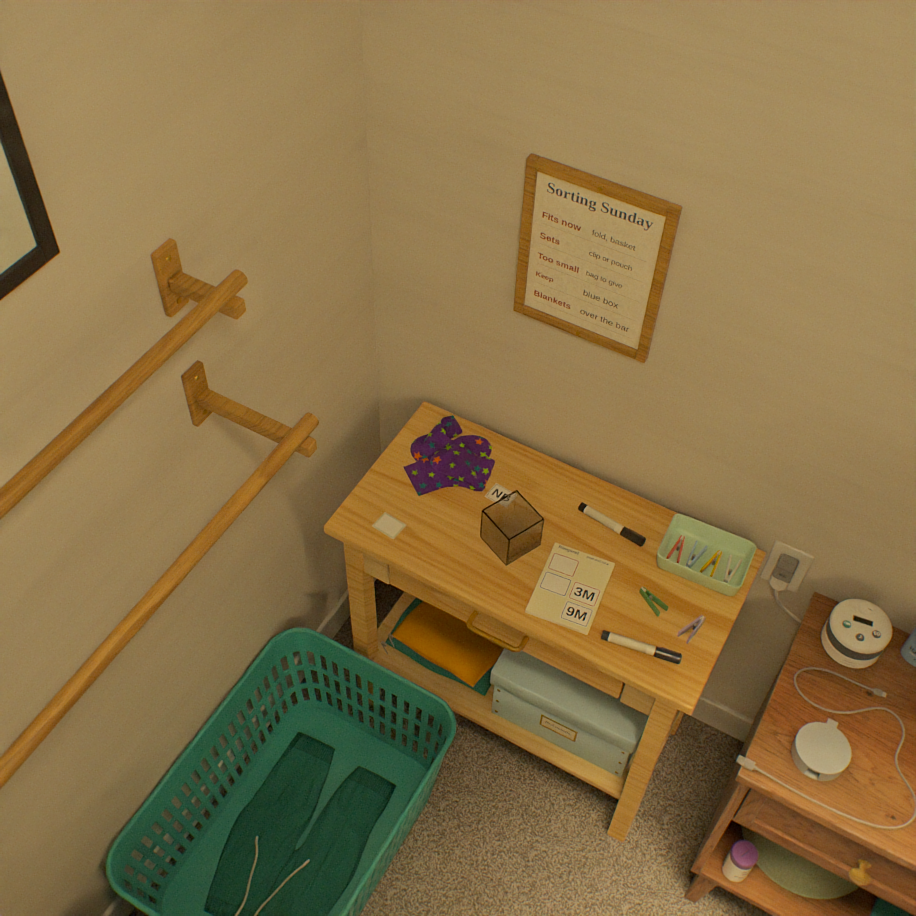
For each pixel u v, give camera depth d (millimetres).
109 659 1280
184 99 1304
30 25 1057
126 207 1290
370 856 2199
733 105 1375
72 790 1742
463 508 1938
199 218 1426
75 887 1890
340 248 1805
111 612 1628
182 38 1257
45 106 1116
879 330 1494
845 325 1516
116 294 1338
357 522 1913
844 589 1891
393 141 1709
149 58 1222
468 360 1983
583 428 1950
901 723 1737
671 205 1516
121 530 1562
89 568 1529
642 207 1534
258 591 2069
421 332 1996
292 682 2396
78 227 1231
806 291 1510
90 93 1164
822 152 1358
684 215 1527
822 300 1507
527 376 1930
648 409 1832
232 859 2181
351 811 2248
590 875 2191
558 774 2323
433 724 2195
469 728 2385
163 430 1554
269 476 1459
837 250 1442
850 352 1543
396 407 2199
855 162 1345
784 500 1816
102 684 1691
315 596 2343
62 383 1316
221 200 1453
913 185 1327
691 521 1890
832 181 1377
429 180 1727
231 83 1371
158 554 1682
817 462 1719
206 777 2144
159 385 1500
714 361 1684
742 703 2298
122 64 1189
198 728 2079
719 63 1346
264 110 1457
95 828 1867
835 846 1726
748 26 1296
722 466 1835
